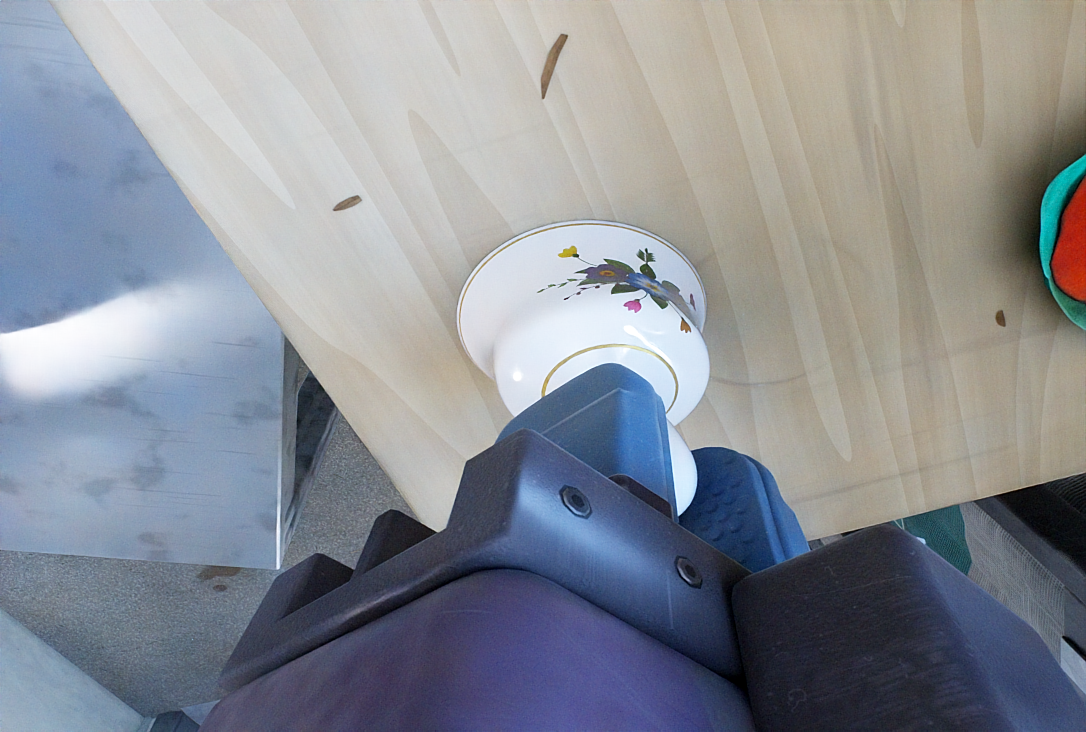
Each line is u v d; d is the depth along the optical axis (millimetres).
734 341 238
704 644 72
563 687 54
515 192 208
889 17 187
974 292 232
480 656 54
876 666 62
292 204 206
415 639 59
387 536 87
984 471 275
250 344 413
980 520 465
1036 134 205
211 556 502
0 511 472
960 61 194
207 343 411
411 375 239
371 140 198
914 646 61
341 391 241
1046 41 192
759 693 69
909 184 212
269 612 92
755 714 67
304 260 216
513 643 55
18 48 325
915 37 190
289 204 206
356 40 184
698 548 86
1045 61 195
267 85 189
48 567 1468
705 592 80
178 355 415
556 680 54
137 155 353
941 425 261
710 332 236
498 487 72
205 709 1744
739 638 76
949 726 54
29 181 358
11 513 473
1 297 390
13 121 342
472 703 50
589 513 75
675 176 207
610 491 82
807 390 250
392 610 73
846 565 73
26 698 1492
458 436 253
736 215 214
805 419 257
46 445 445
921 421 260
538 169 204
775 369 245
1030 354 247
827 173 209
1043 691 66
